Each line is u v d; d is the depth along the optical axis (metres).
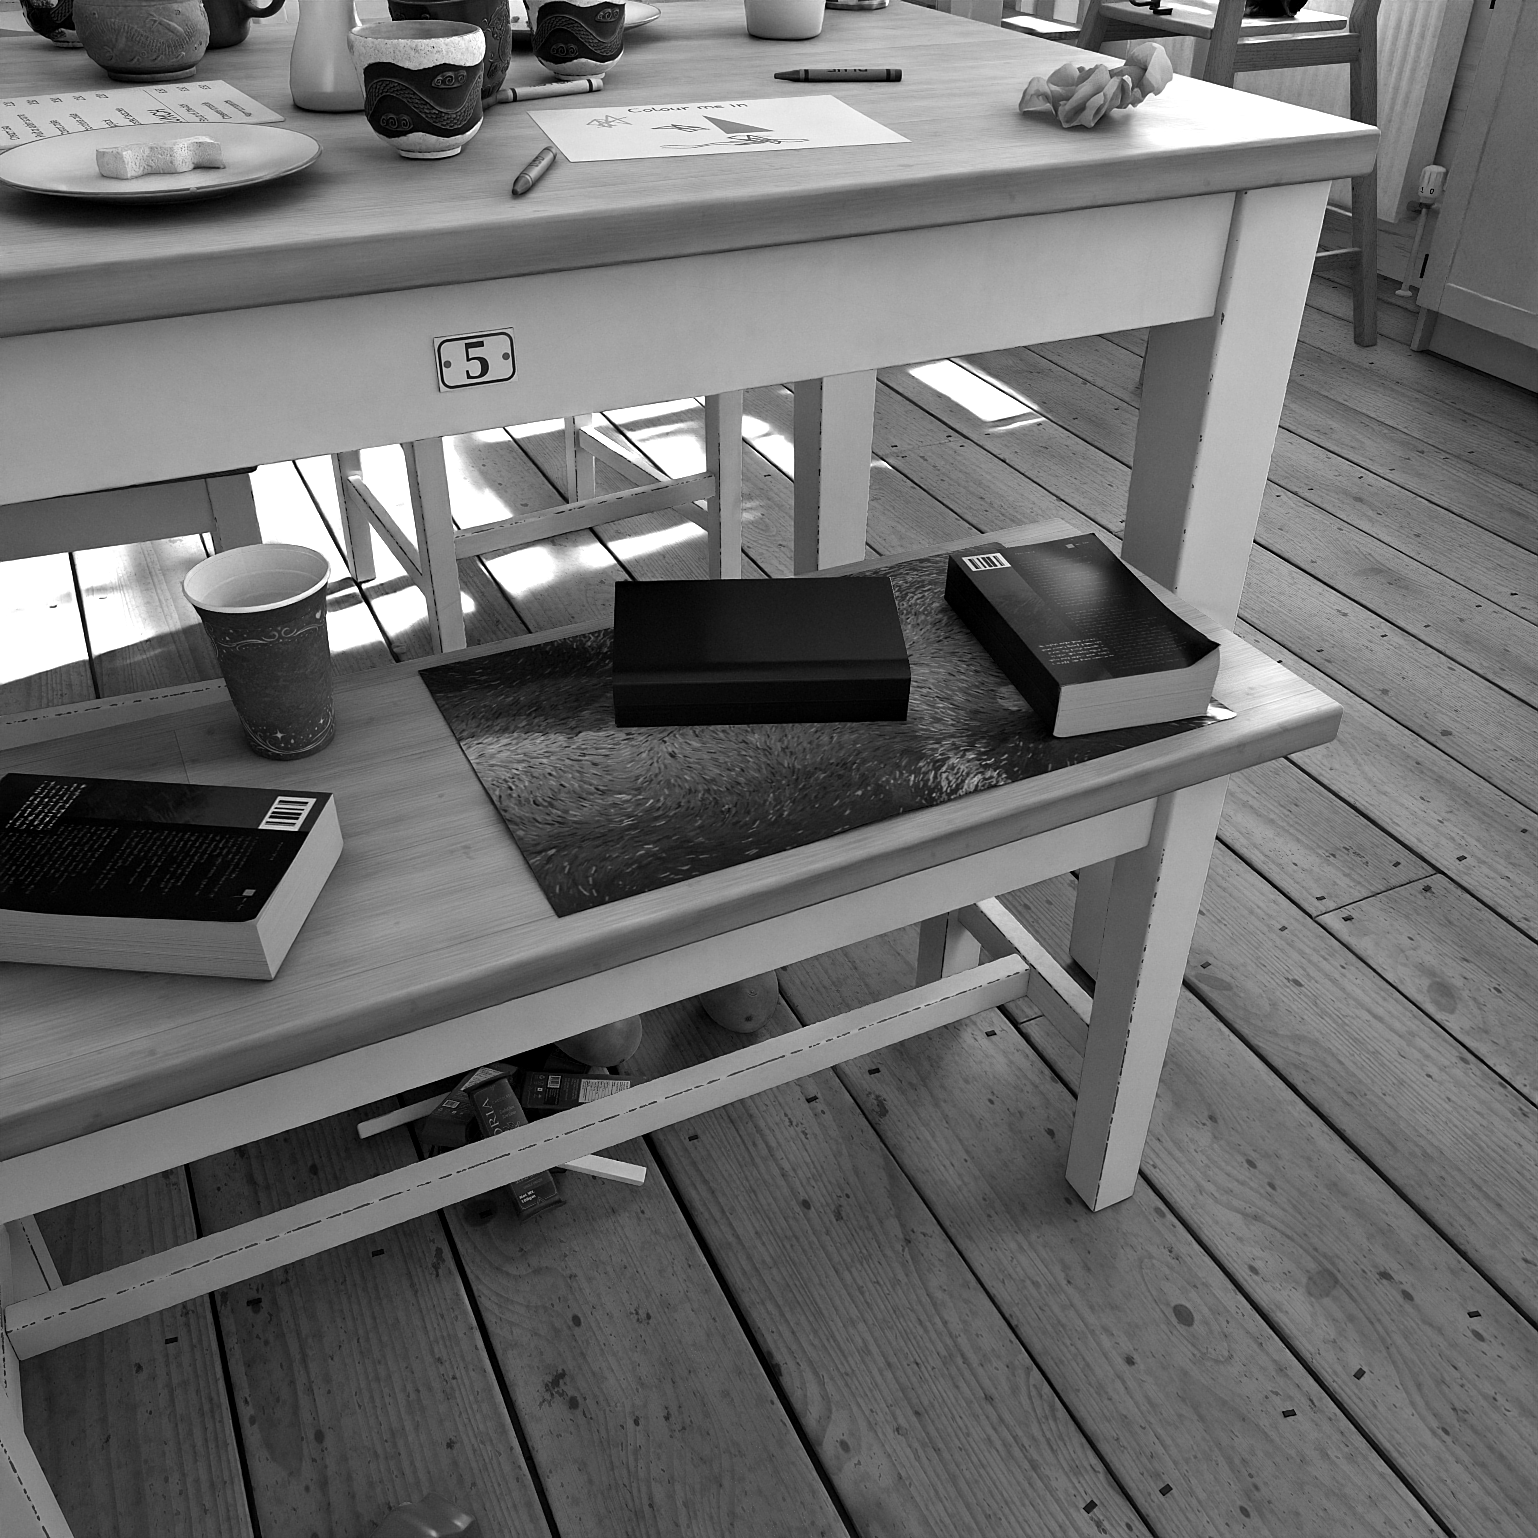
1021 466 2.362
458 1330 1.058
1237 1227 1.139
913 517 2.198
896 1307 1.077
